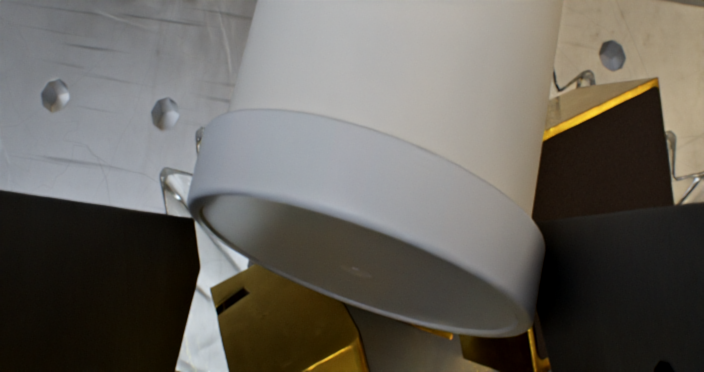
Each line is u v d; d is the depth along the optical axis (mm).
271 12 131
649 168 243
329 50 119
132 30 320
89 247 92
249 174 115
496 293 118
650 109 243
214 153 124
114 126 308
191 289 147
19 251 73
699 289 75
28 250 75
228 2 325
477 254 112
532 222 123
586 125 226
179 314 137
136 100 312
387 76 116
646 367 89
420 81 116
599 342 106
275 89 123
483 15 122
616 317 99
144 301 115
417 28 118
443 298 139
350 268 144
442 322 162
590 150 227
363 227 109
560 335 128
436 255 110
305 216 117
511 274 117
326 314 198
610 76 320
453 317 152
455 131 117
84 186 301
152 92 313
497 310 133
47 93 316
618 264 99
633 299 93
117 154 305
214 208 134
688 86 320
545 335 138
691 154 312
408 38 118
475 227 112
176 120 323
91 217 93
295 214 118
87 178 302
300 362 184
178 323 137
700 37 326
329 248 132
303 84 119
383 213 108
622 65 323
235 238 153
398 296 151
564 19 327
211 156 125
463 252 111
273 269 169
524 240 120
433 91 117
